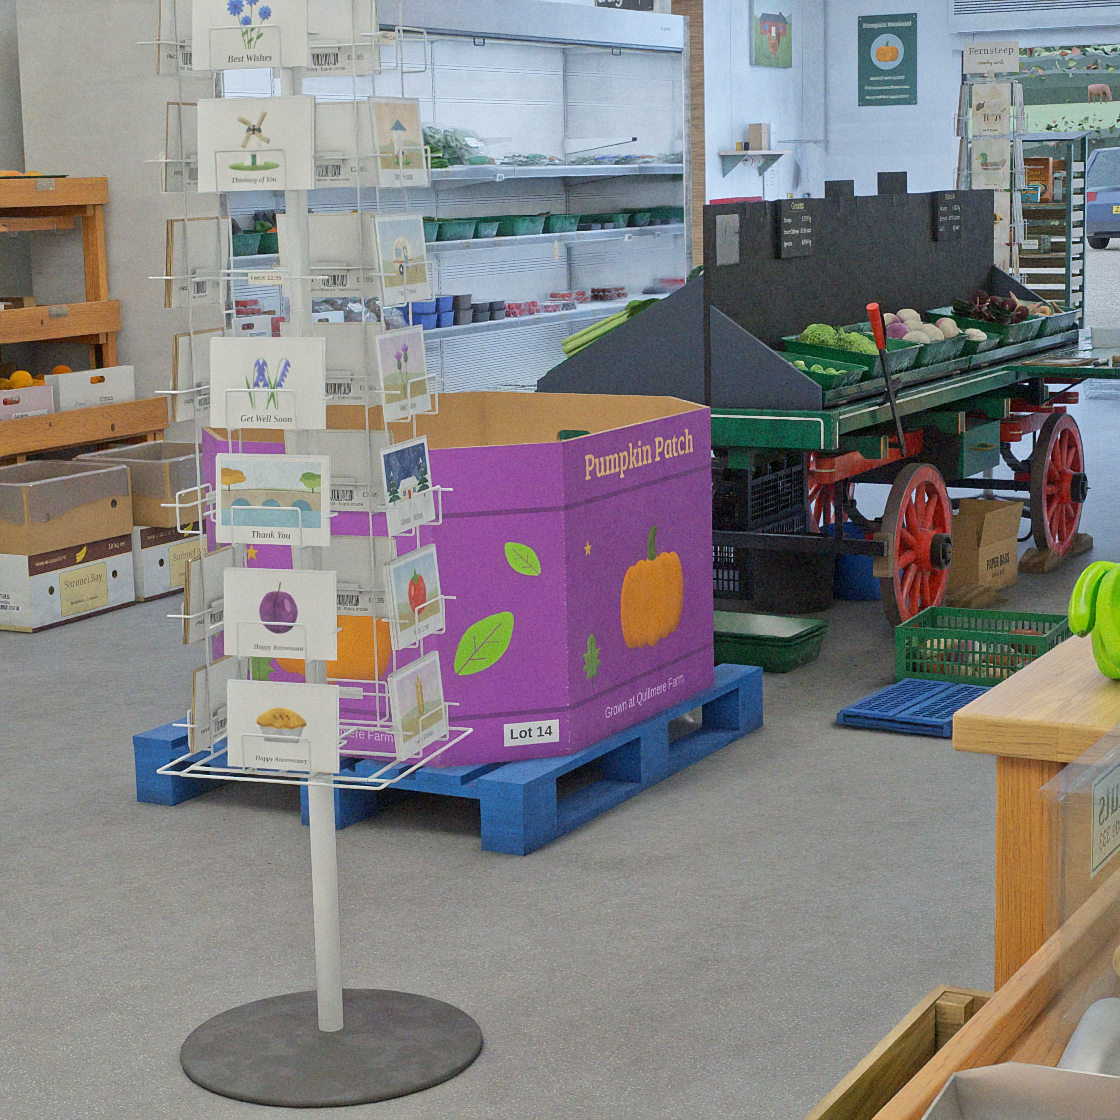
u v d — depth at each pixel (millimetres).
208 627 3535
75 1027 3748
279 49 3179
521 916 4257
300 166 3218
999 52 8283
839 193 6861
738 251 6202
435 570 3548
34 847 4771
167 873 4572
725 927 4168
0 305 7742
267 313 9386
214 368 3322
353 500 3640
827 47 15543
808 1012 3739
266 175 3236
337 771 3367
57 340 8284
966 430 6893
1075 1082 808
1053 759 1929
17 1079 3535
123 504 7360
